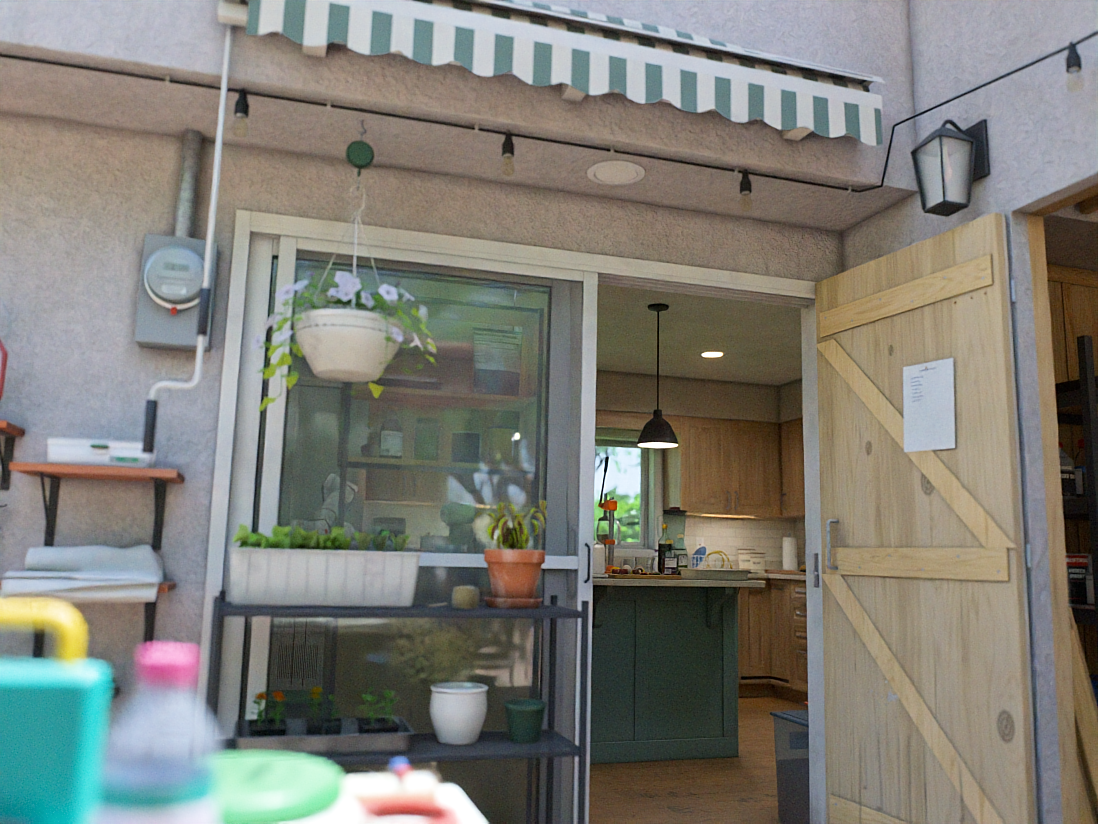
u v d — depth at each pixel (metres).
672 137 2.738
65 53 2.263
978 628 2.516
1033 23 2.555
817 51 2.949
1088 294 3.722
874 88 2.997
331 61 2.456
